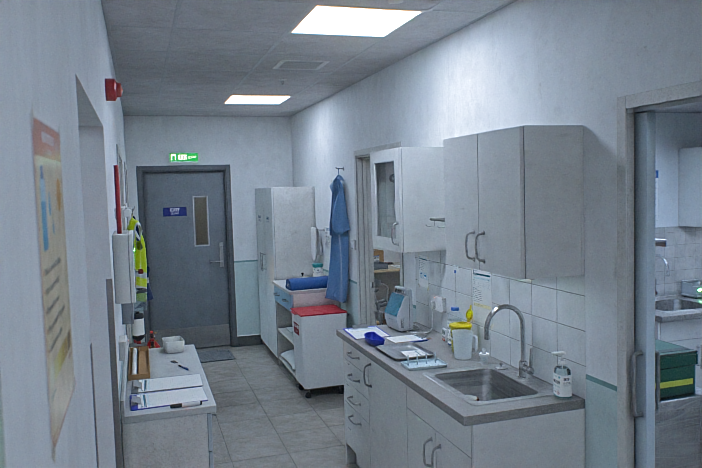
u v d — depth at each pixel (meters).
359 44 4.029
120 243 2.853
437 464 3.005
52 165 0.969
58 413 0.899
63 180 1.113
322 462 4.450
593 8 2.639
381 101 4.950
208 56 4.253
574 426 2.800
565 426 2.786
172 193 7.585
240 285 7.806
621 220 2.531
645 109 2.438
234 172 7.710
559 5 2.847
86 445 1.275
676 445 2.833
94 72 2.182
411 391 3.260
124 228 5.099
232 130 7.676
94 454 1.442
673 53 2.261
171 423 2.853
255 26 3.513
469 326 3.608
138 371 3.481
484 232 2.948
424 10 3.287
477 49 3.540
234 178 7.714
